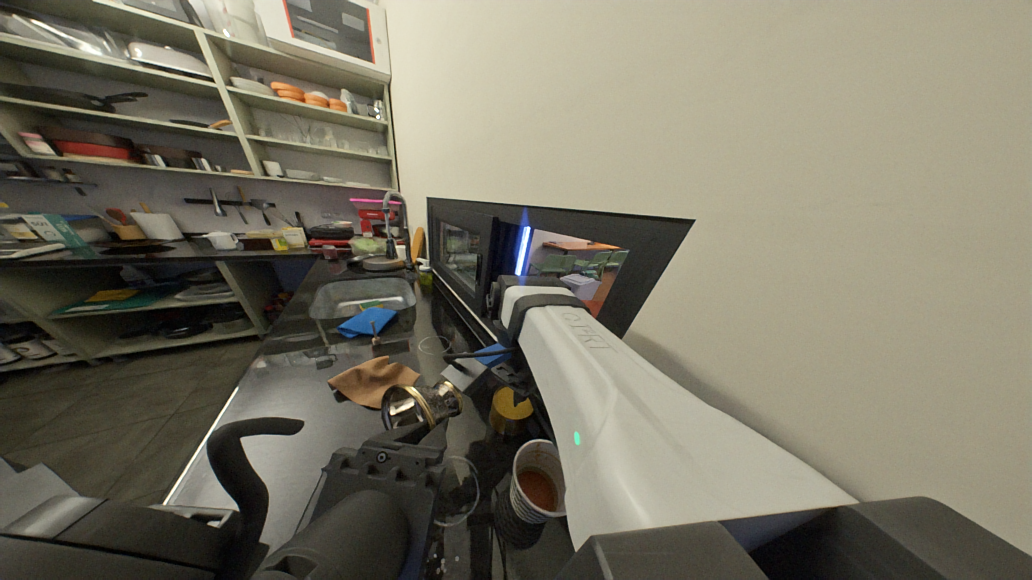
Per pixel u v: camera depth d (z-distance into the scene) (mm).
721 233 201
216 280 1465
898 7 124
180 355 1493
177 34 1110
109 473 884
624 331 309
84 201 1364
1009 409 116
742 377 204
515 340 203
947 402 129
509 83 421
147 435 1022
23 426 1016
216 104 1379
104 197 1387
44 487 282
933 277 127
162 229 1460
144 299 1380
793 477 58
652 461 59
